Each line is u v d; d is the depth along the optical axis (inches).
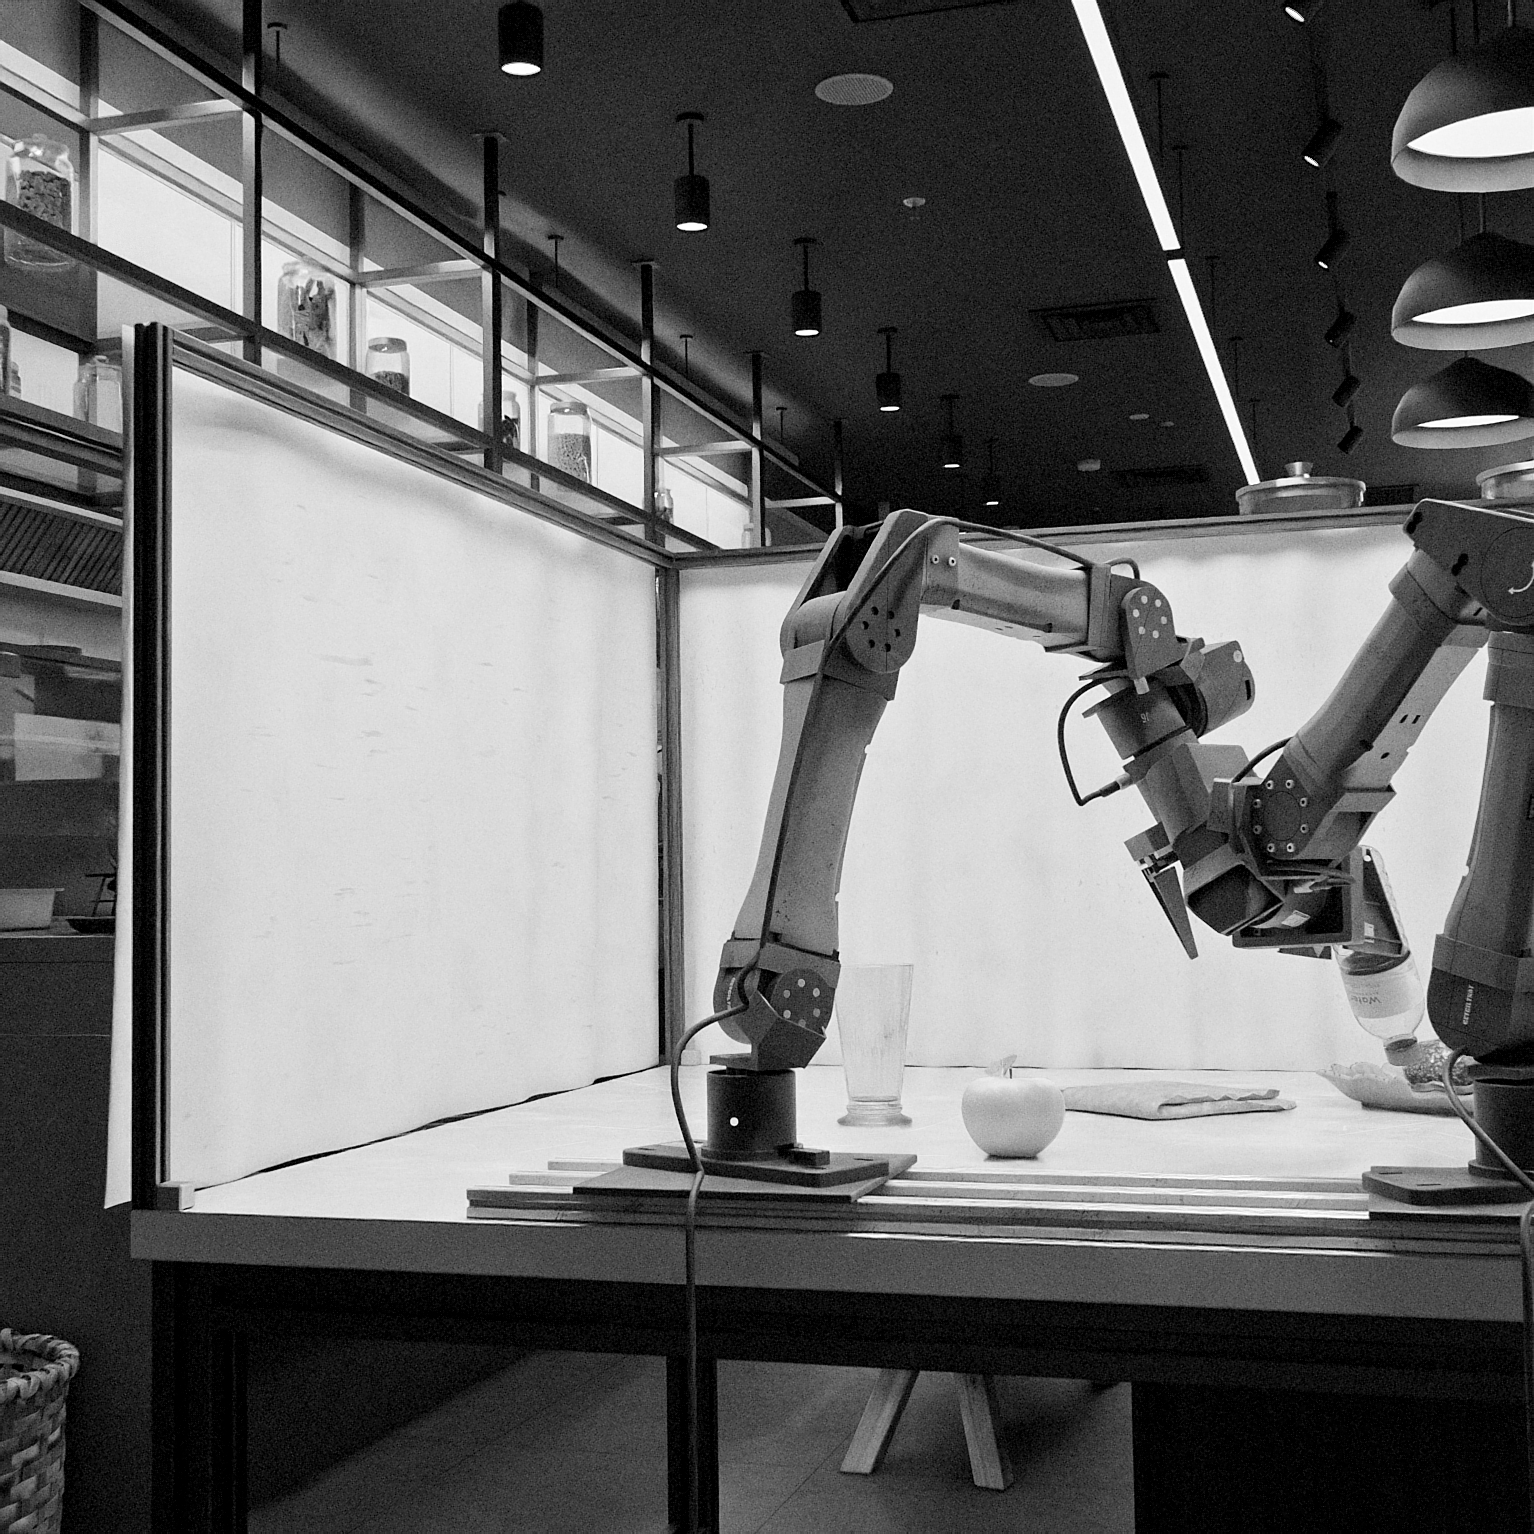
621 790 94.39
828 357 308.47
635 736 95.94
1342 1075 74.44
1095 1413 145.34
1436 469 401.85
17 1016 106.78
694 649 98.87
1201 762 56.79
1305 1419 94.20
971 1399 130.56
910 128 214.91
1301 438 371.23
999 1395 150.81
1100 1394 150.64
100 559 299.11
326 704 68.08
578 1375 158.99
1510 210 244.71
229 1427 56.04
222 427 62.46
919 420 351.81
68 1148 105.43
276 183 206.82
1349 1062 89.43
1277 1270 46.63
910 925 95.30
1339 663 90.27
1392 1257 45.95
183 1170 59.02
